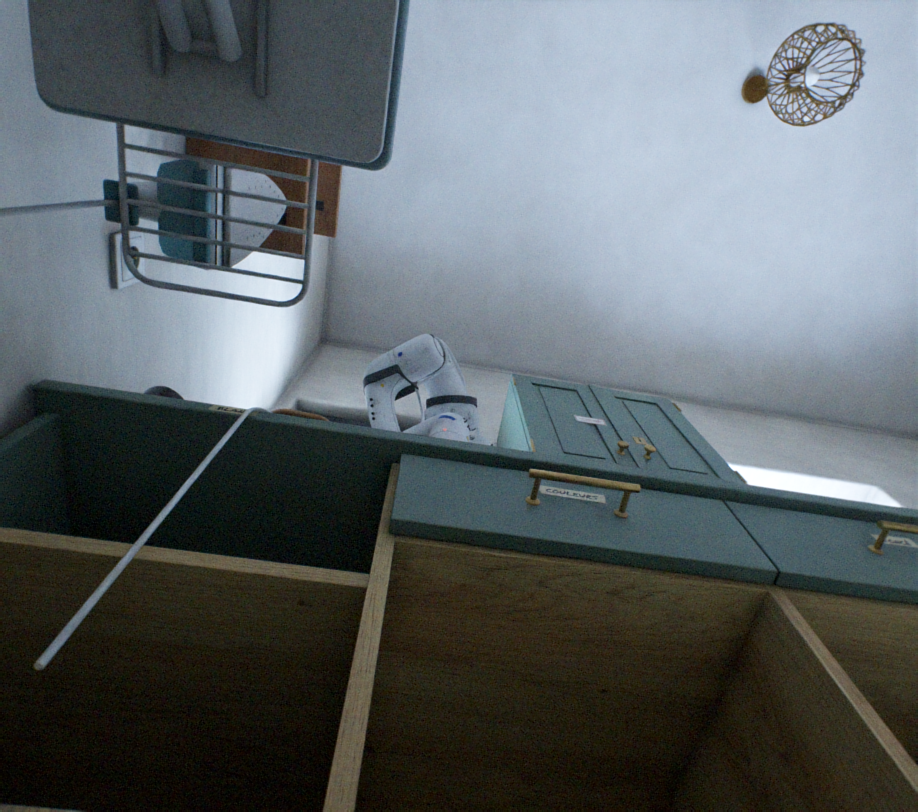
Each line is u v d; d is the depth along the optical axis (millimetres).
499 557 612
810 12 2216
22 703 582
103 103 562
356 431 738
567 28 2220
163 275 1015
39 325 710
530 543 614
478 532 607
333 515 780
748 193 2465
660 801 769
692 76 2291
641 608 642
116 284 857
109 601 536
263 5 524
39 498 700
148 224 937
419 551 607
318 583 533
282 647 561
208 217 620
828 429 2817
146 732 602
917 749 740
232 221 622
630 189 2449
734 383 2800
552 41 2235
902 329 2713
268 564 540
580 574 622
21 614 539
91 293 809
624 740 723
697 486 774
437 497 651
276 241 1086
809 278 2611
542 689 686
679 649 667
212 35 543
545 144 2375
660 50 2254
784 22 2227
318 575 539
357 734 396
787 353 2746
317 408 2100
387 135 590
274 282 1731
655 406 1892
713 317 2671
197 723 598
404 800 757
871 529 767
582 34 2228
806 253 2568
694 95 2317
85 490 757
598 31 2226
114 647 557
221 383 1399
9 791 631
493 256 2544
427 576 619
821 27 2236
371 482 761
